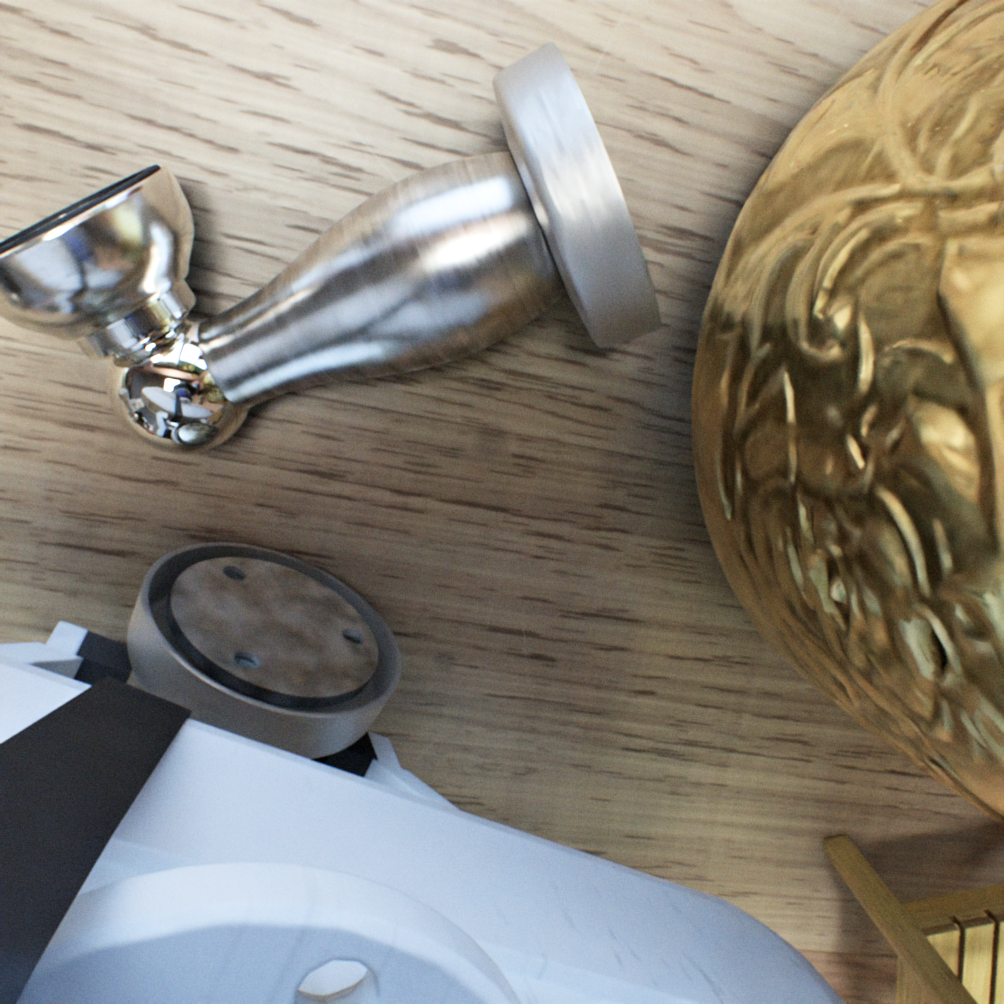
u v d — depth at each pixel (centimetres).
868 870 21.2
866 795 22.3
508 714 20.3
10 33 15.5
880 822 22.6
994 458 9.0
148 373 15.0
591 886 13.3
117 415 15.6
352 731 15.5
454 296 14.2
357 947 6.8
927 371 10.0
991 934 19.5
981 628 9.5
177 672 14.1
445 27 16.4
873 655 12.1
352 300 14.3
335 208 17.0
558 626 19.9
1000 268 9.2
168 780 10.3
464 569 19.3
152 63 15.9
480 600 19.5
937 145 11.0
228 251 16.9
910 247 10.7
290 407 17.8
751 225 14.6
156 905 6.5
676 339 18.5
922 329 10.2
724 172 17.7
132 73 15.9
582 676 20.3
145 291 14.3
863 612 11.8
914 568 10.4
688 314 18.4
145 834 9.1
